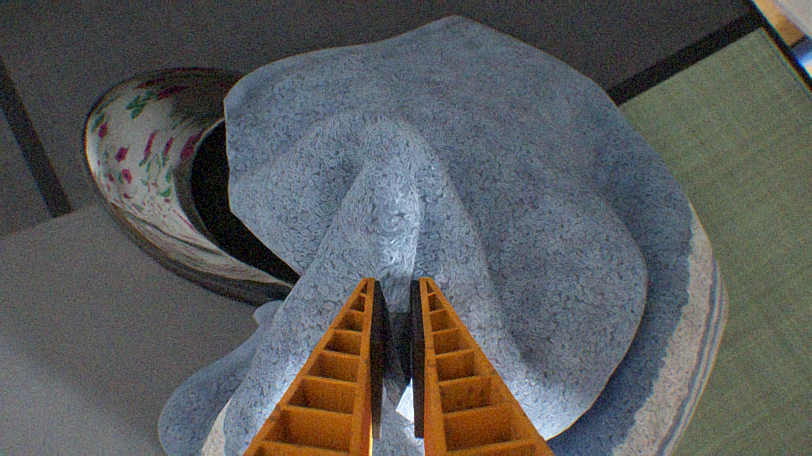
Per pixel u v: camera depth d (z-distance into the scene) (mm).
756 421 269
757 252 286
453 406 113
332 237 168
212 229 262
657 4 313
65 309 273
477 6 311
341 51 259
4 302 273
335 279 167
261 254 262
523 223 196
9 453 260
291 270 262
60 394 265
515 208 197
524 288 192
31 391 265
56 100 297
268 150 235
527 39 308
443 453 93
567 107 257
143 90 243
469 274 169
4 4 308
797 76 306
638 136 270
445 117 210
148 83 244
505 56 260
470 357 123
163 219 230
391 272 148
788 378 274
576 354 183
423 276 169
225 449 192
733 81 305
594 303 189
